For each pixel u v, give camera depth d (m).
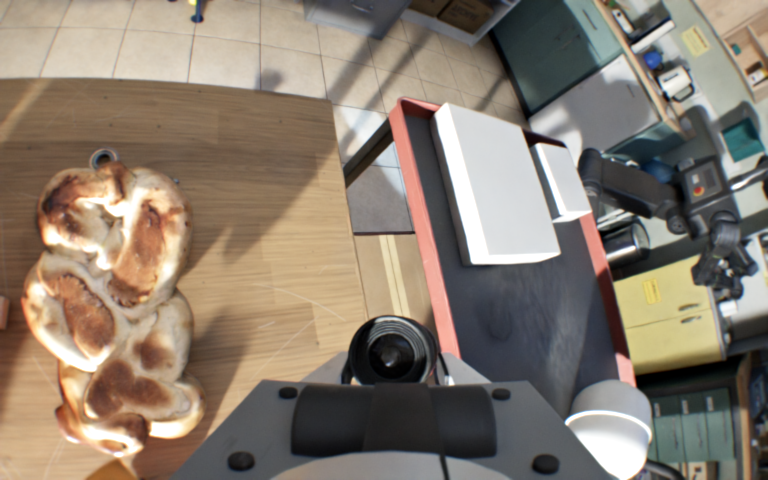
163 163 0.311
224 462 0.066
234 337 0.298
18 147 0.229
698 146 1.818
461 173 0.498
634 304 1.924
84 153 0.268
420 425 0.064
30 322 0.167
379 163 1.558
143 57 1.123
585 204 0.651
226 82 1.289
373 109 1.654
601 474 0.059
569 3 1.953
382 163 1.567
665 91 1.691
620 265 2.142
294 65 1.498
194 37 1.271
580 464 0.064
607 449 0.385
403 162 0.492
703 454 1.285
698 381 1.508
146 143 0.306
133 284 0.212
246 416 0.089
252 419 0.088
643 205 1.258
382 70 1.791
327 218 0.389
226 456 0.069
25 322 0.201
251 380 0.292
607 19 1.735
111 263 0.207
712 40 1.615
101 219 0.215
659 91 1.673
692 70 1.778
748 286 1.542
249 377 0.292
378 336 0.168
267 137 0.382
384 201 1.502
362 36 1.812
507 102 2.378
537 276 0.579
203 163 0.334
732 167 1.610
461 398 0.082
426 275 0.456
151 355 0.203
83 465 0.190
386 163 1.579
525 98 2.345
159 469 0.223
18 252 0.212
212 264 0.309
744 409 1.138
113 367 0.185
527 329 0.524
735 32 1.320
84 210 0.207
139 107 0.311
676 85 1.667
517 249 0.492
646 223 2.170
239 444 0.075
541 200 0.571
